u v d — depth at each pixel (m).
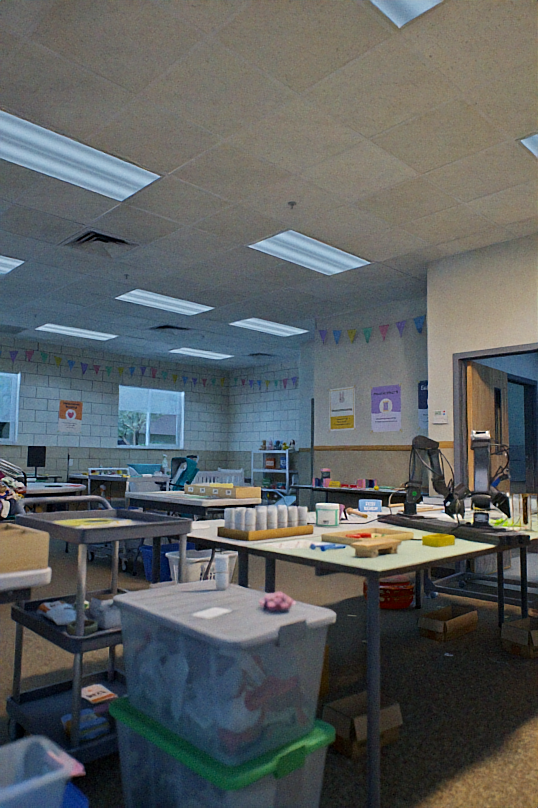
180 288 6.561
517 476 7.836
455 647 3.283
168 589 1.881
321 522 2.736
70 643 1.751
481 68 2.817
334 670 2.895
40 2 2.450
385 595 4.075
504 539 2.219
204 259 5.590
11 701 2.058
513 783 1.900
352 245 5.170
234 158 3.700
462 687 2.702
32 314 7.877
